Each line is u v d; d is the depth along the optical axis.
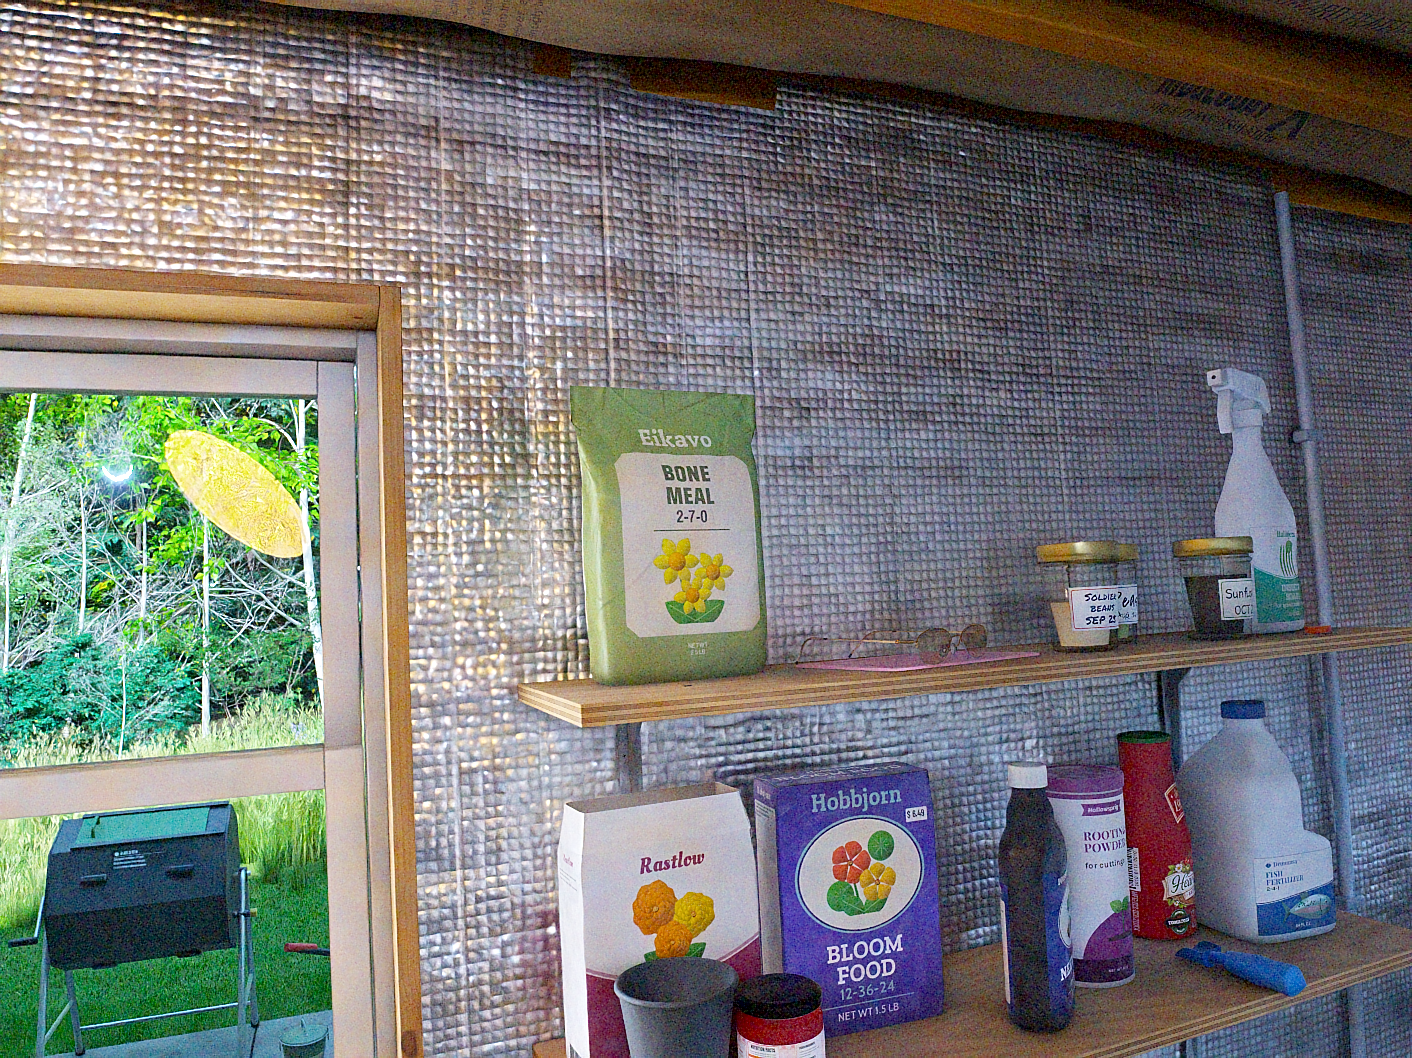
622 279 0.910
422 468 0.826
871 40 0.901
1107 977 0.862
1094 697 1.076
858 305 1.005
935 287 1.045
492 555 0.842
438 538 0.825
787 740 0.935
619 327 0.904
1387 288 1.347
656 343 0.921
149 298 0.767
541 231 0.887
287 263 0.800
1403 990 1.226
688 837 0.747
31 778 0.760
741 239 0.964
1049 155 1.125
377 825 0.853
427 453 0.828
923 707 0.991
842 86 1.026
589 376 0.891
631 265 0.916
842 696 0.689
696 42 0.860
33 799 0.759
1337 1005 1.178
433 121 0.857
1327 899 0.948
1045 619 1.060
